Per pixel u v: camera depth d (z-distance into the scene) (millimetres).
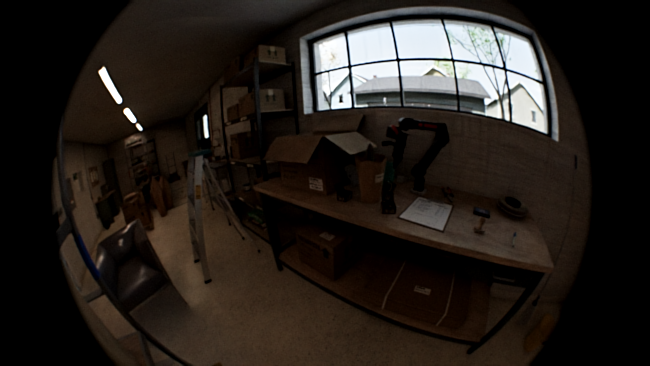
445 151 978
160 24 470
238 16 938
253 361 738
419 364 615
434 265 1081
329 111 1459
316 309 1208
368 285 1034
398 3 688
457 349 595
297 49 1414
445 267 1032
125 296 532
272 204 1682
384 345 838
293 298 1319
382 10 796
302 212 2130
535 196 541
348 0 886
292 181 1199
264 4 856
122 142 3555
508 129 611
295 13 1105
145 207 2151
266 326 1042
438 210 772
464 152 888
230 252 1888
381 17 903
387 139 1228
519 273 334
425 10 634
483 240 502
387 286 1001
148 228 2287
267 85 1848
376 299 989
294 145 1011
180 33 788
